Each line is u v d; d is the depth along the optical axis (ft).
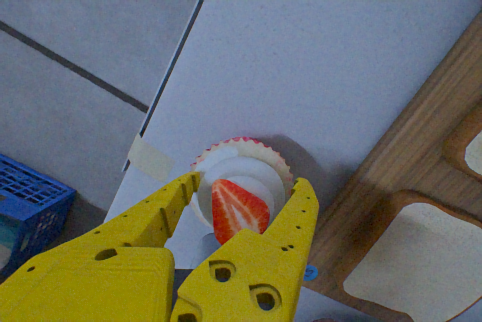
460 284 0.523
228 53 0.447
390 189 0.484
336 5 0.415
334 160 0.525
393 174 0.472
